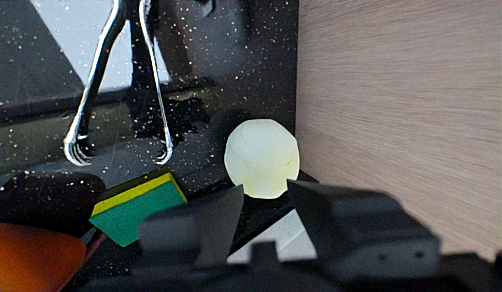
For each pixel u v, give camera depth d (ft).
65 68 0.389
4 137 0.377
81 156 0.458
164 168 0.620
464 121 0.406
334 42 0.612
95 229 0.565
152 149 0.570
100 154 0.492
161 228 0.217
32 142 0.405
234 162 0.567
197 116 0.615
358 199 0.198
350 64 0.590
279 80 0.772
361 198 0.199
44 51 0.363
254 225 0.752
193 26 0.500
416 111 0.478
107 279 0.225
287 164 0.549
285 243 0.700
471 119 0.396
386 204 0.197
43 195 0.454
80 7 0.368
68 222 0.512
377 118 0.576
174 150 0.615
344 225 0.183
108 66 0.429
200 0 0.486
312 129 0.870
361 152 0.674
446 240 0.527
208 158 0.715
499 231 0.421
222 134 0.708
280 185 0.571
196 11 0.490
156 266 0.204
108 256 0.629
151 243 0.224
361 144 0.662
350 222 0.187
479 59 0.357
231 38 0.577
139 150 0.548
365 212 0.199
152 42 0.461
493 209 0.416
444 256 0.194
